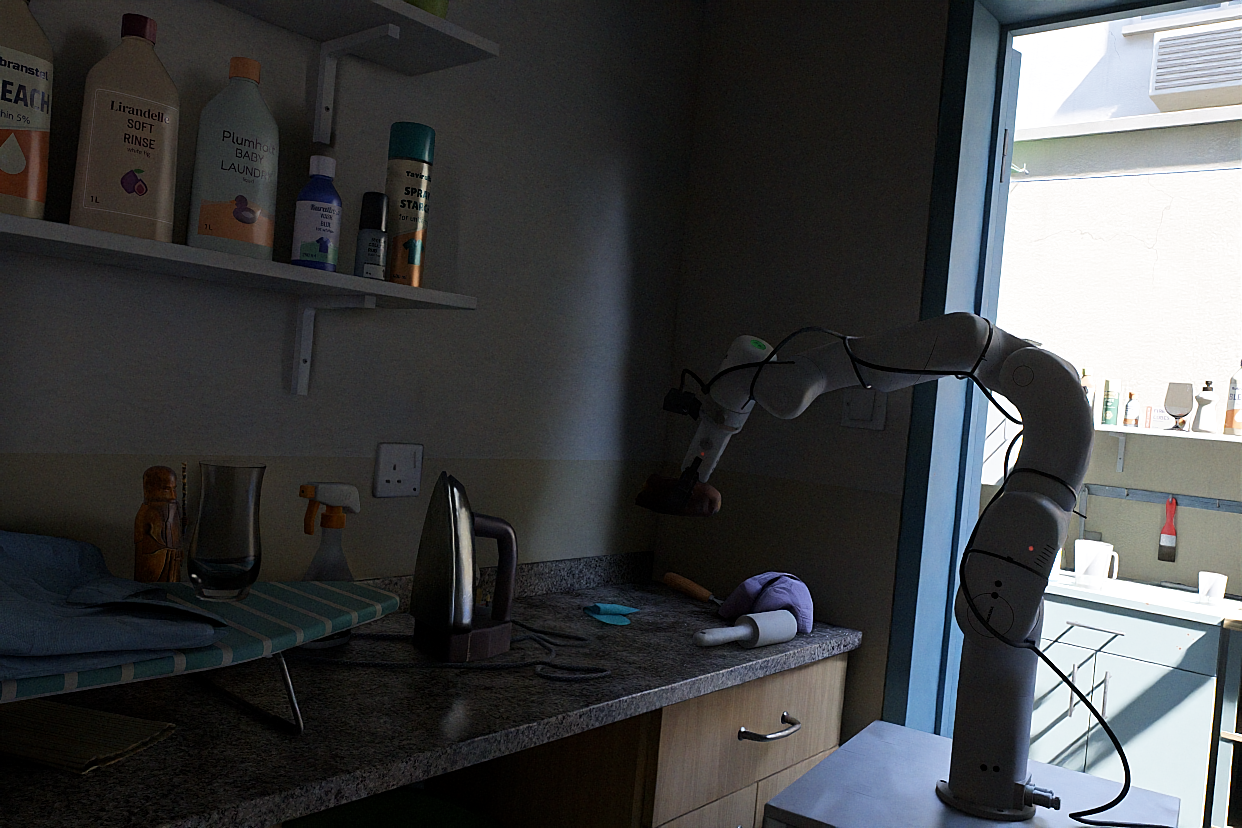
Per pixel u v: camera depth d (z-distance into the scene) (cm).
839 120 184.0
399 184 136.3
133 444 123.4
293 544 141.7
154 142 108.4
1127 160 353.5
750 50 197.9
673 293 205.4
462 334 162.8
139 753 92.6
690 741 139.4
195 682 114.2
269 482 138.1
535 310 175.1
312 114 138.8
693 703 139.2
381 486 151.7
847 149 182.7
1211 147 336.5
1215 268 333.9
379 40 130.9
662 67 196.9
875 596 174.6
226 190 115.7
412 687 119.6
